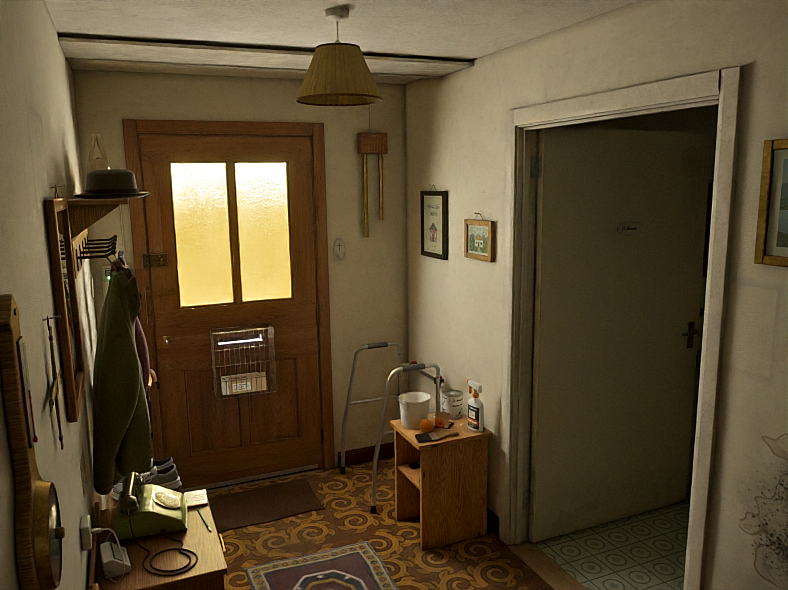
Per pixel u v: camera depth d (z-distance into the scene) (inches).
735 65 70.85
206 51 104.80
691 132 123.52
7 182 42.25
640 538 125.50
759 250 68.99
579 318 119.78
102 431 86.60
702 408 78.11
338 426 158.34
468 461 123.64
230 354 145.06
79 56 106.58
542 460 121.62
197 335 141.53
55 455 53.81
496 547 123.42
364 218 151.25
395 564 118.47
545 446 121.37
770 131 67.69
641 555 119.79
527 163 111.58
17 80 50.52
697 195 126.65
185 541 77.62
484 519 127.35
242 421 148.60
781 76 66.03
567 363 120.33
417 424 125.96
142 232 133.24
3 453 33.86
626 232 120.81
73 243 81.90
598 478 128.01
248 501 142.61
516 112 109.30
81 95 125.48
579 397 122.77
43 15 75.72
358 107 147.77
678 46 77.79
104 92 126.98
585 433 124.80
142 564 72.70
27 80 56.56
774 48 66.47
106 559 70.41
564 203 114.41
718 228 73.93
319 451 157.40
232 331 139.81
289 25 93.40
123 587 68.77
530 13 88.81
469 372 133.62
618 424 127.85
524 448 121.67
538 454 121.01
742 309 72.61
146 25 91.70
